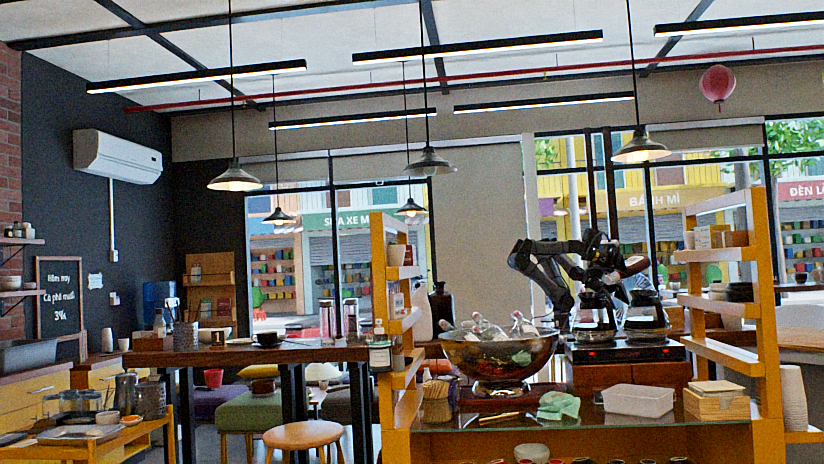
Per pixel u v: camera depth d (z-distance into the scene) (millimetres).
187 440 2770
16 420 3065
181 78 3587
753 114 4966
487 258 5165
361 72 4652
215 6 3353
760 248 1540
